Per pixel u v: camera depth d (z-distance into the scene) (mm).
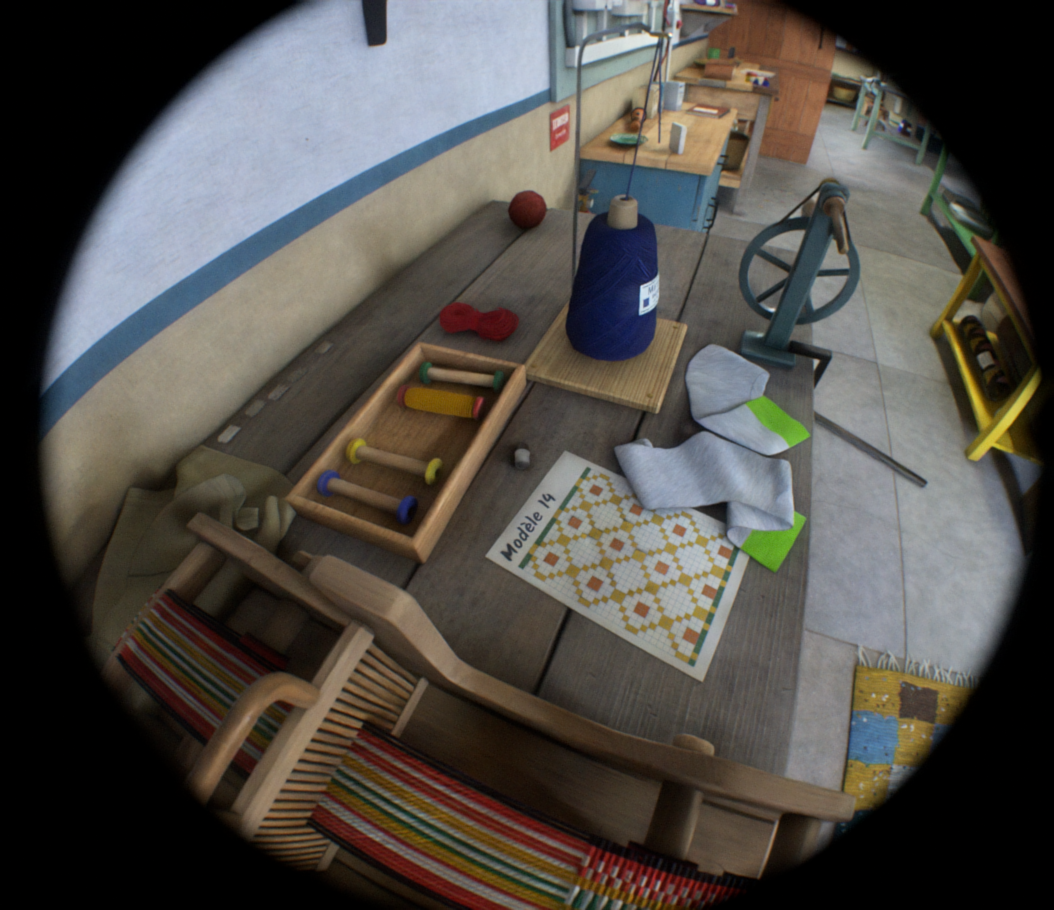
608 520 422
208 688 223
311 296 605
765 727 301
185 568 277
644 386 524
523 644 350
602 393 522
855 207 2931
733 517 407
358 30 505
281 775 153
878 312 2013
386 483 447
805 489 440
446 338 622
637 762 224
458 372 526
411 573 396
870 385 1665
